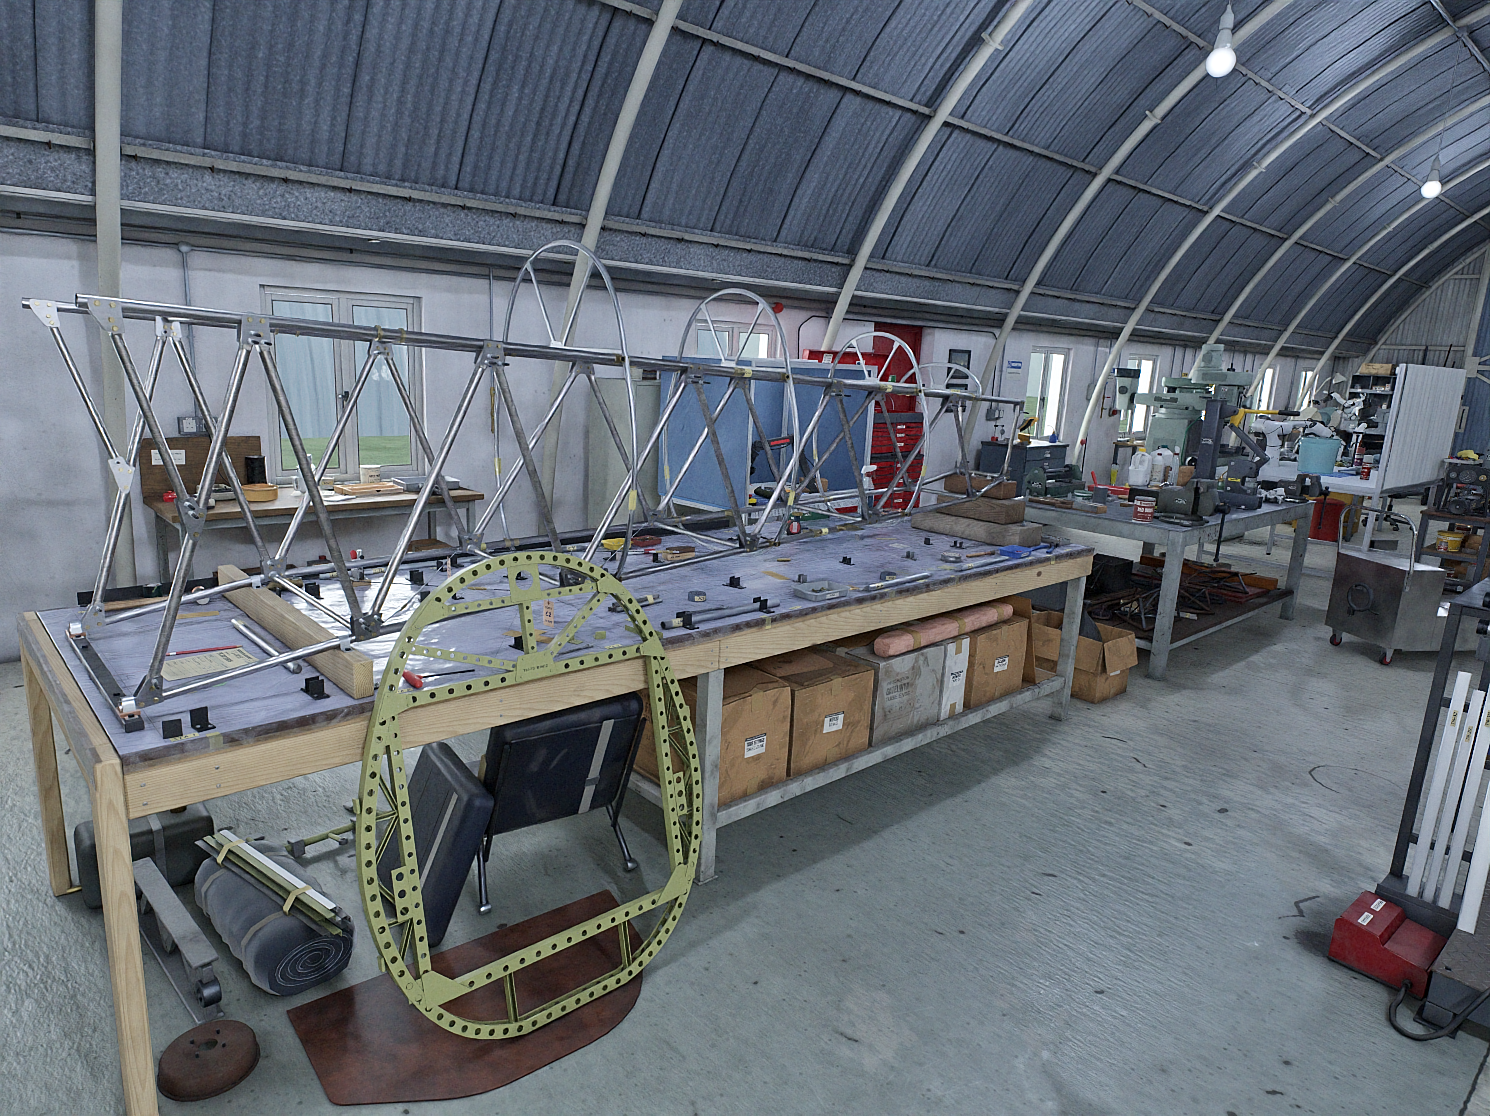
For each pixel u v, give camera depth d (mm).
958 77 6300
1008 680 4156
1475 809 3758
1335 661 5655
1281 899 3039
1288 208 10869
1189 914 2929
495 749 2594
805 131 6111
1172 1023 2433
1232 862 3255
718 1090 2139
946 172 7171
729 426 5534
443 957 2544
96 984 2383
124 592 2775
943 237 7743
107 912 1833
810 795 3598
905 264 7639
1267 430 8085
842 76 5920
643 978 2507
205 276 4819
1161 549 8979
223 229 4507
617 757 2863
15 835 3049
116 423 4433
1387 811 3702
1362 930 2652
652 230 5863
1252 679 5241
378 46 4334
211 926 2635
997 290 8665
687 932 2714
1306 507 6326
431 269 5577
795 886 2976
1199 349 13283
